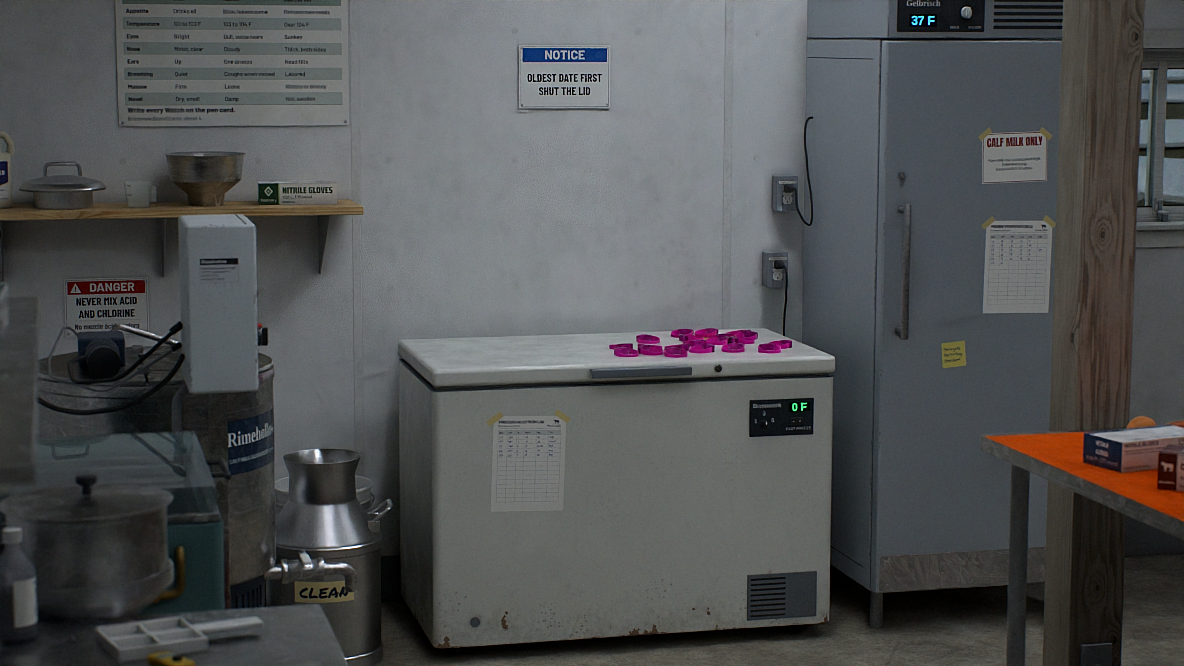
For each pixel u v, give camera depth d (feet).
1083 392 16.698
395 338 22.398
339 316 22.224
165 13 21.391
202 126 21.637
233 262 15.311
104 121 21.399
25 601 10.846
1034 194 21.245
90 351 16.500
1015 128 21.105
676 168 22.904
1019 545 16.115
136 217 20.623
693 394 20.737
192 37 21.485
